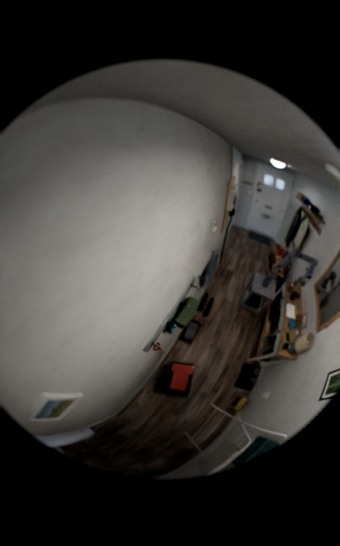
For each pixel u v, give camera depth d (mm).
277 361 926
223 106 127
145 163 273
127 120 155
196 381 1345
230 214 1883
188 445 544
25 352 141
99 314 344
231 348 1580
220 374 1349
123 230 318
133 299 473
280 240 2603
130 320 506
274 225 2833
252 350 1469
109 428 781
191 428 802
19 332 134
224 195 1212
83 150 140
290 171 1494
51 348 213
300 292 1140
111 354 465
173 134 283
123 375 664
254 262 2616
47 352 201
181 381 1044
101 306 342
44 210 142
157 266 536
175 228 547
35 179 101
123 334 496
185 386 999
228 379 1267
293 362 665
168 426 869
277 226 2780
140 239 388
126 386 815
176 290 870
